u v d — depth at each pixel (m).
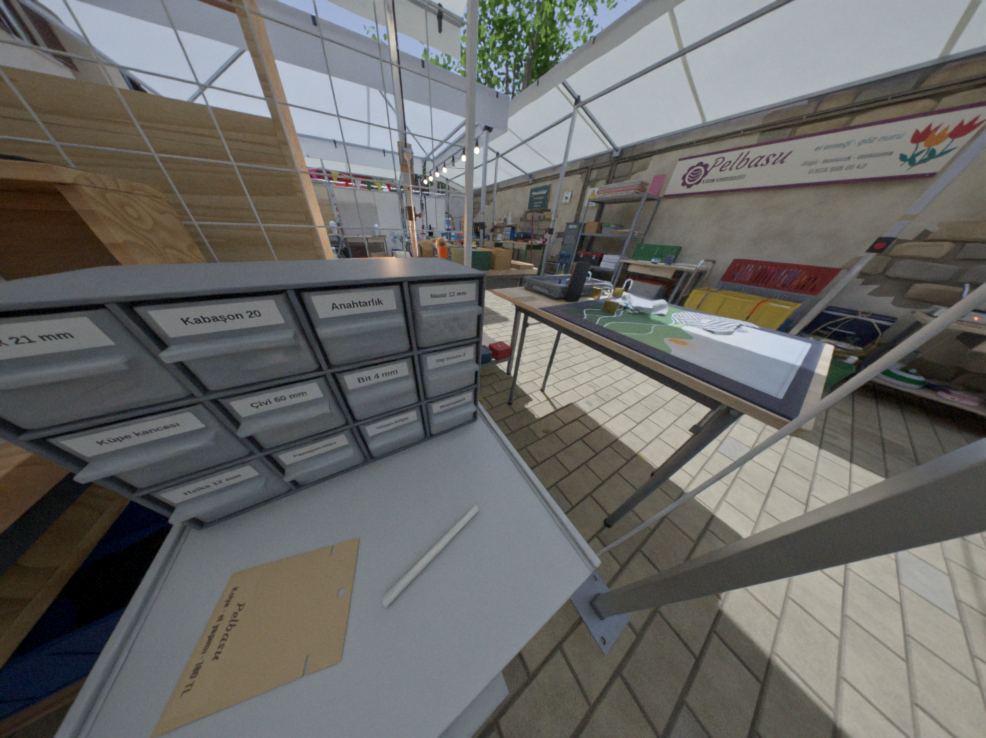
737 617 0.540
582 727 0.407
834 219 1.603
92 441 0.116
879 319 1.396
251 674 0.122
